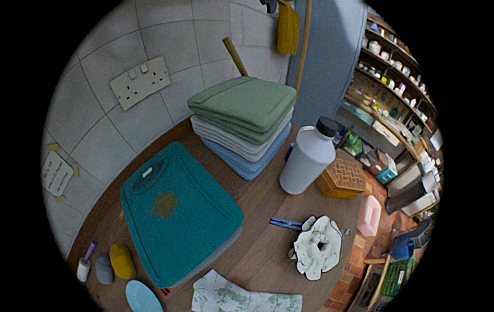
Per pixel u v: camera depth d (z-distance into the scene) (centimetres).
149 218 16.4
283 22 27.4
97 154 14.5
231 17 19.9
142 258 11.7
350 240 16.0
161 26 10.5
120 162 21.6
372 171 116.8
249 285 13.9
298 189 20.7
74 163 8.4
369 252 58.5
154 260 11.9
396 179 77.3
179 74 23.8
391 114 67.2
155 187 20.4
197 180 21.5
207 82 32.7
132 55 10.9
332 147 13.2
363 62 61.7
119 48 7.2
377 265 38.3
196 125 26.9
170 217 16.9
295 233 19.4
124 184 20.7
